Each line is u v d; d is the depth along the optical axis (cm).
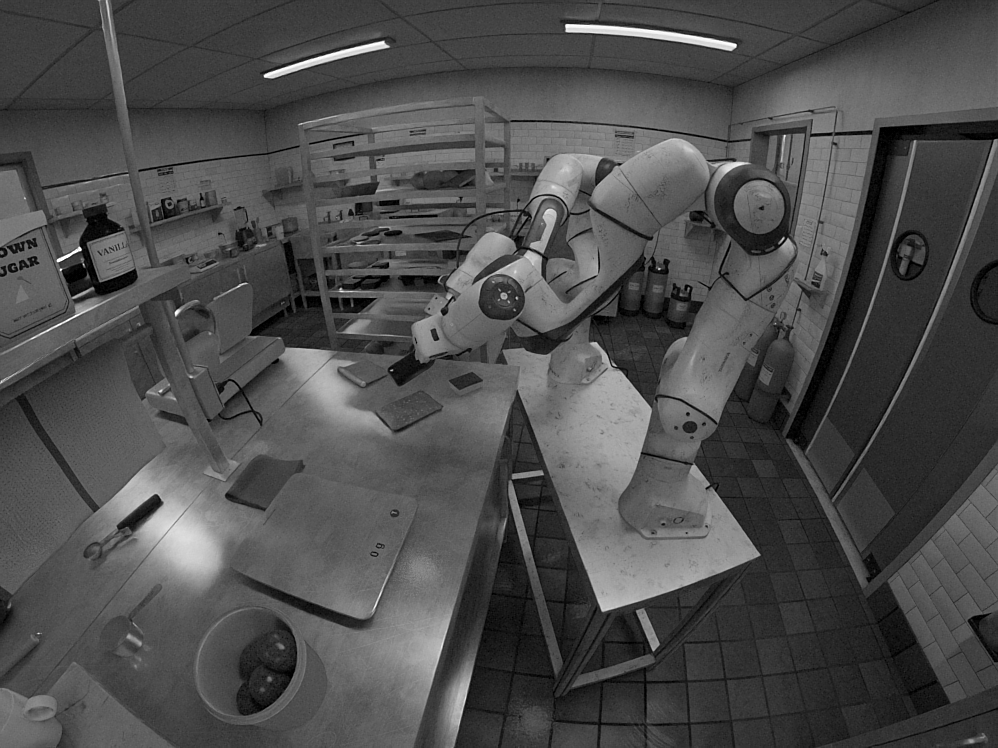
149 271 49.0
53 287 29.0
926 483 97.4
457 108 333.3
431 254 371.3
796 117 181.2
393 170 106.4
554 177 82.8
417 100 333.1
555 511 177.4
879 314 135.4
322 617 49.3
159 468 73.4
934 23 67.4
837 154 147.7
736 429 225.1
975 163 71.3
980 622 53.1
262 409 97.7
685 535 70.9
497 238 83.9
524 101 320.3
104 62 113.2
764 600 122.6
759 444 210.3
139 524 58.0
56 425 35.5
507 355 141.8
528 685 105.6
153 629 40.3
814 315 187.3
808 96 162.6
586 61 269.5
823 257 166.5
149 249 51.3
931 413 99.9
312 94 329.5
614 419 108.1
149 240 50.7
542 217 79.1
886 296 129.8
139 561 50.5
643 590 61.8
